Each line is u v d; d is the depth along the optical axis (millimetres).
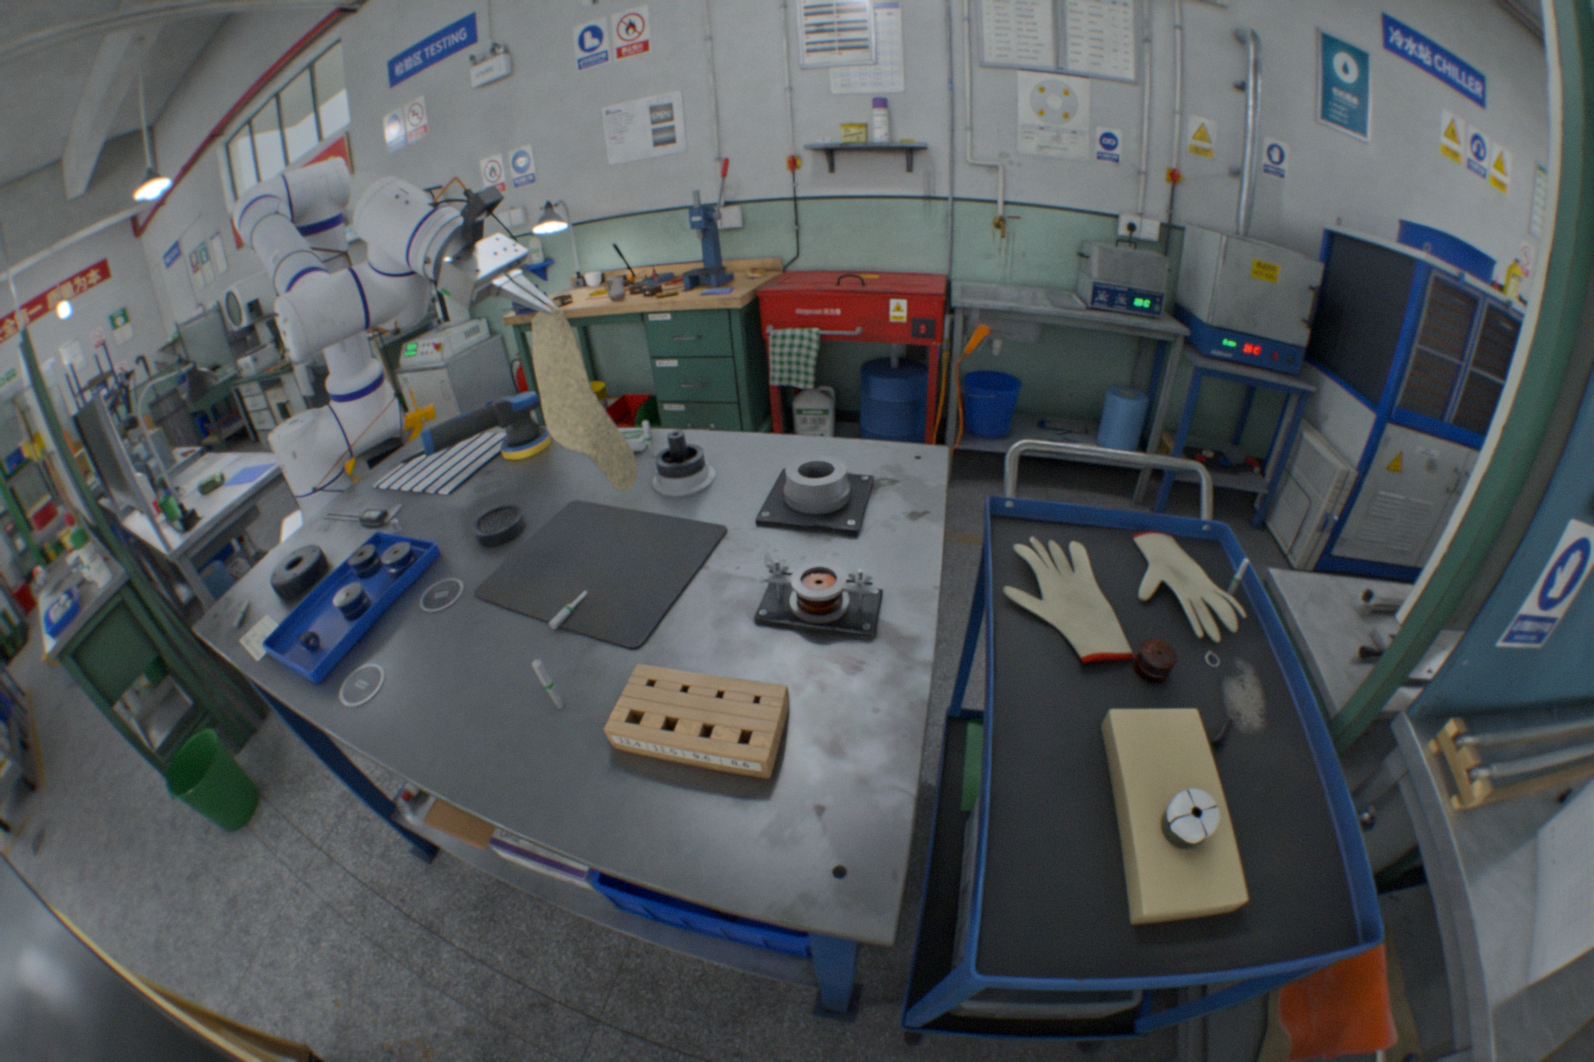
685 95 1999
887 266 2311
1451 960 174
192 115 2106
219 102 2054
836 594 569
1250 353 1669
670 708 469
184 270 3269
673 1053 778
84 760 990
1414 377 1185
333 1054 602
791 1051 787
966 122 1825
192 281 3337
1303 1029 282
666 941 827
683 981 911
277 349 3117
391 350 3266
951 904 859
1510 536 271
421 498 879
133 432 2535
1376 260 1209
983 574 927
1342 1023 233
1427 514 1370
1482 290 843
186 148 2332
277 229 579
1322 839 365
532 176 2351
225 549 1917
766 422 2604
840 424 2740
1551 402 172
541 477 900
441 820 1001
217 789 957
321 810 1153
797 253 2356
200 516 1134
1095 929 366
